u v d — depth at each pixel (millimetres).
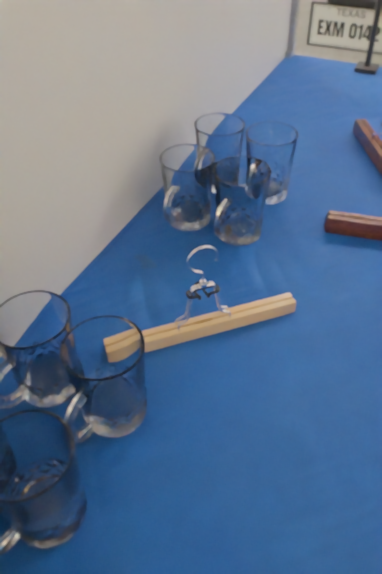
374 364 712
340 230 915
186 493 586
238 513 568
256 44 1304
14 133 635
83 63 715
